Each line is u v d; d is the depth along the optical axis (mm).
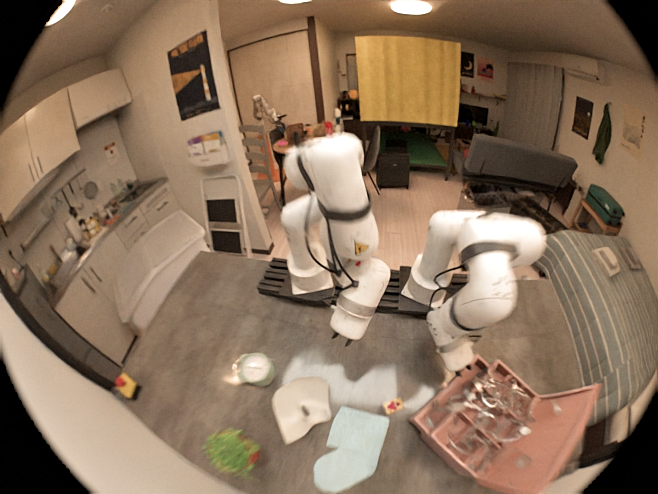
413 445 340
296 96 3025
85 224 920
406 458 315
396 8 1703
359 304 388
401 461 311
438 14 1794
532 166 1851
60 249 782
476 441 268
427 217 2187
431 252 525
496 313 232
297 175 377
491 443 240
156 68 946
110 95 863
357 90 4113
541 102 2134
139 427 281
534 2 518
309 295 680
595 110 1064
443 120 2273
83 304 743
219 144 1267
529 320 525
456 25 2101
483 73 3202
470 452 242
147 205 1392
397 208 2352
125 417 270
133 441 185
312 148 320
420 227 2073
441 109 2190
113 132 1227
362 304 387
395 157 2450
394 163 2478
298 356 567
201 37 830
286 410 433
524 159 1821
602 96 822
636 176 607
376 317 648
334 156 301
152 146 1391
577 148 1669
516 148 1757
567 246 1044
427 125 2384
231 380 502
